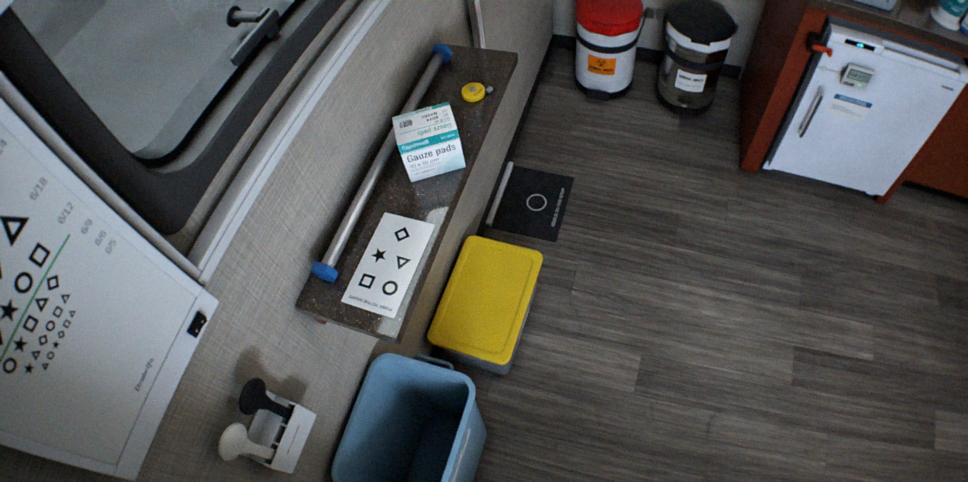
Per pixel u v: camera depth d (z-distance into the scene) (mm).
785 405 1543
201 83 646
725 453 1491
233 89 646
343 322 845
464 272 1682
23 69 330
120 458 463
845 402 1511
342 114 896
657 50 2393
